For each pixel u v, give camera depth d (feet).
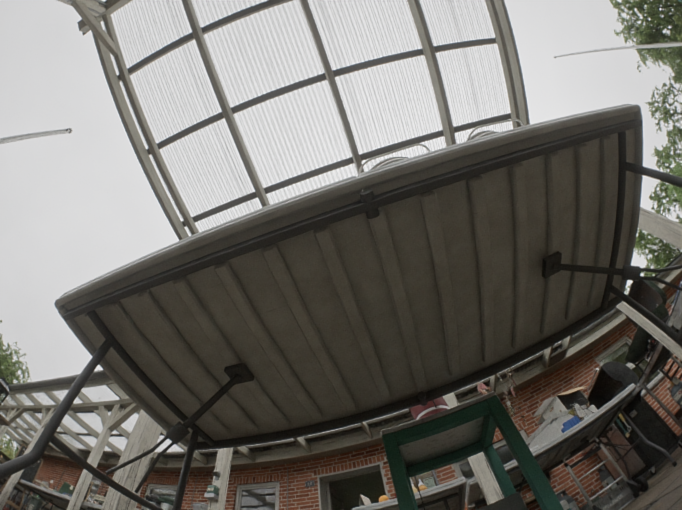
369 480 15.763
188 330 2.122
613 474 5.583
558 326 2.626
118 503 1.916
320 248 1.889
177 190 6.574
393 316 2.250
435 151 1.772
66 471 12.485
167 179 6.238
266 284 2.019
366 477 15.463
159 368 2.195
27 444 13.505
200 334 2.147
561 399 6.192
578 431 4.419
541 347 2.483
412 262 2.068
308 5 5.145
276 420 2.595
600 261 2.260
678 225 2.794
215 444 2.631
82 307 1.763
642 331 5.584
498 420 2.168
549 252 2.146
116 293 1.749
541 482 1.475
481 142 1.694
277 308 2.109
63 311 1.888
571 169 1.897
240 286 1.971
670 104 26.142
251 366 2.331
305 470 12.193
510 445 1.931
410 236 1.983
